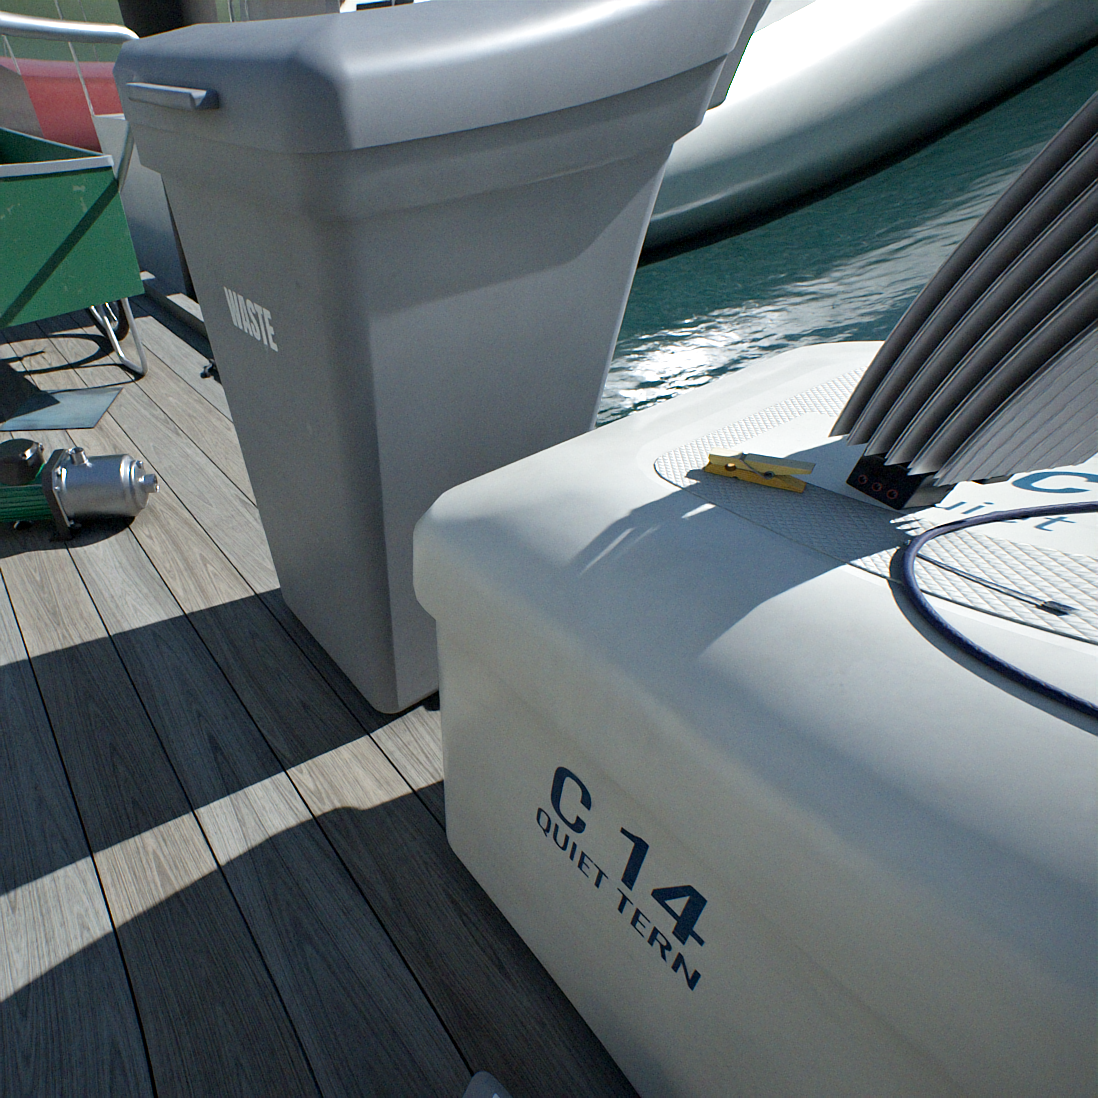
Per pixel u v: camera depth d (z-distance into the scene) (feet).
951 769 1.058
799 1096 1.548
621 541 1.468
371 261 1.919
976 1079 1.113
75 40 4.724
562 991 2.539
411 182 1.800
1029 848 1.013
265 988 2.605
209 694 3.801
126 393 7.329
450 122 1.759
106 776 3.415
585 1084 2.352
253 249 2.265
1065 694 1.061
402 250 1.952
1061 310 1.168
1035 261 1.206
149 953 2.735
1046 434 1.259
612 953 1.971
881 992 1.147
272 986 2.608
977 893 1.017
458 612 1.797
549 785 1.872
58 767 3.479
